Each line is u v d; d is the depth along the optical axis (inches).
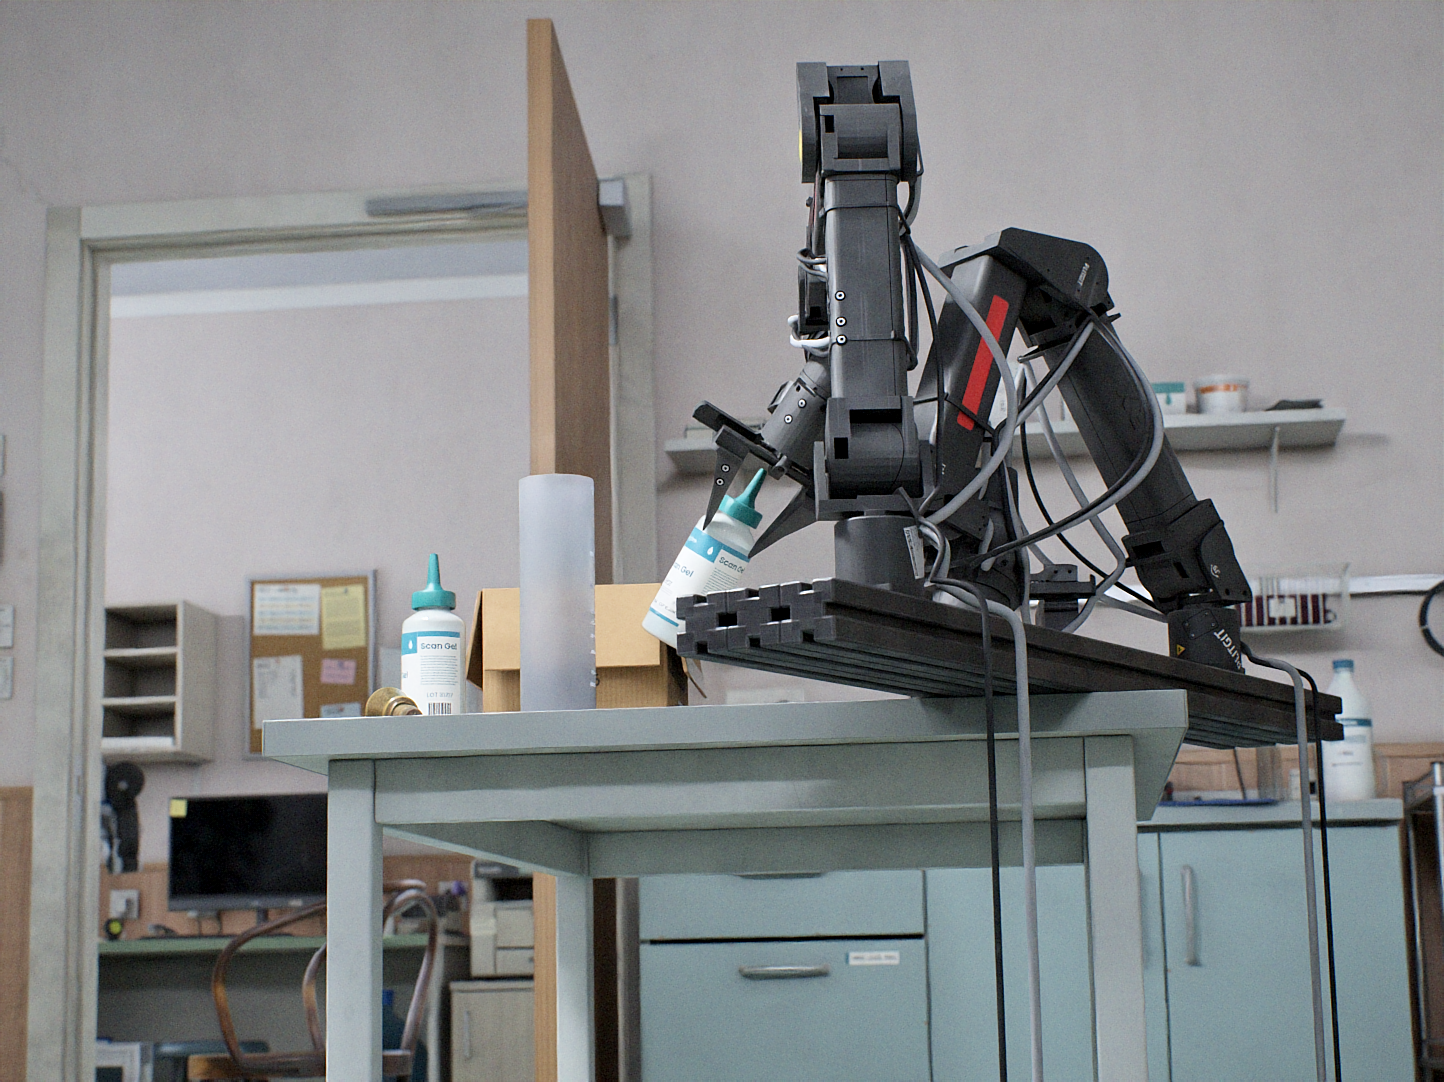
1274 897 177.56
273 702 317.49
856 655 69.27
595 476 193.91
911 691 77.61
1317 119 206.76
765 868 117.20
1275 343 204.24
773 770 80.91
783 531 89.85
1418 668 198.68
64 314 217.25
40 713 211.76
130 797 284.70
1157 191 207.48
